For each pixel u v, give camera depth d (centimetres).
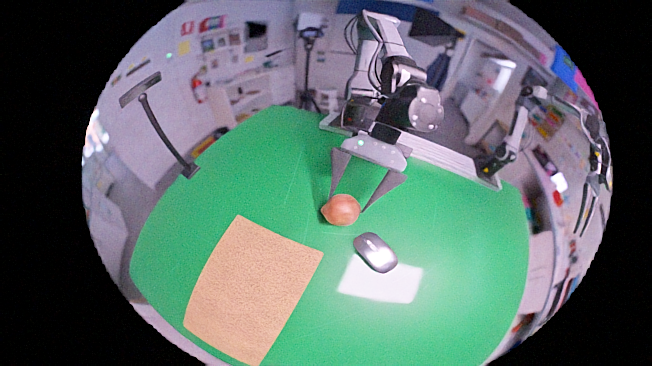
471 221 37.4
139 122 53.1
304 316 18.9
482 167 47.9
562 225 39.6
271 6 75.8
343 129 50.1
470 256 30.1
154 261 14.7
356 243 29.7
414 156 50.7
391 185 28.2
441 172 48.5
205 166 37.3
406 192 41.3
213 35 62.9
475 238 33.7
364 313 20.7
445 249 31.5
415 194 41.2
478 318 15.9
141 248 14.3
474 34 78.2
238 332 11.5
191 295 14.1
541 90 15.0
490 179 45.2
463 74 352.3
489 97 261.6
